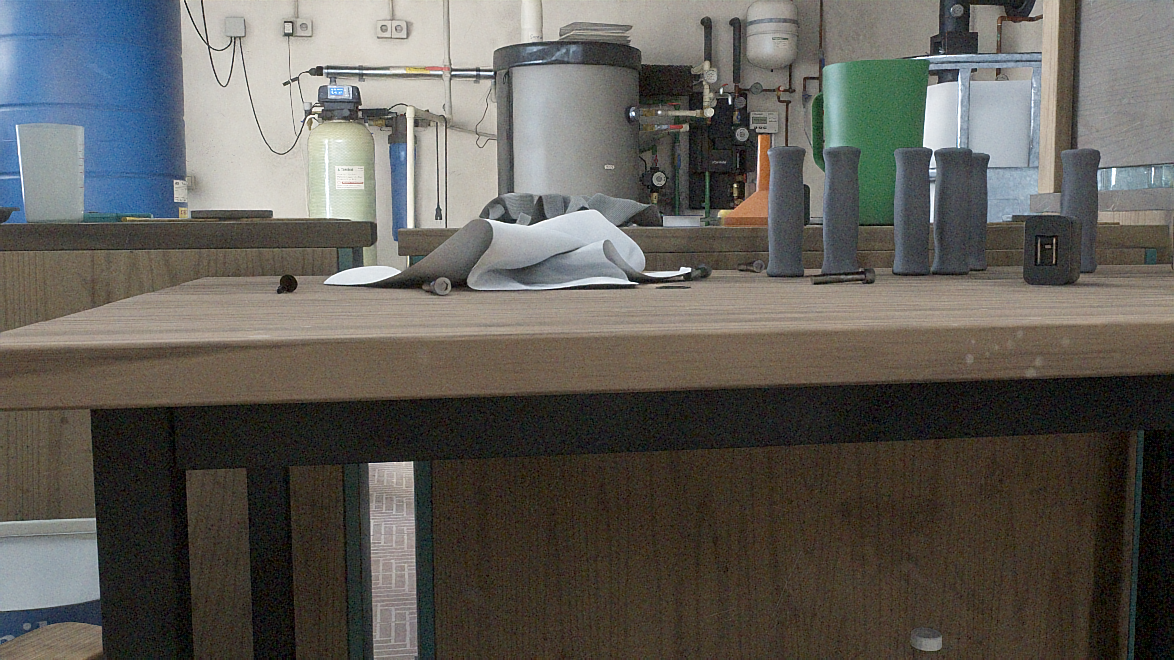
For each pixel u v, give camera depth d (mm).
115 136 4455
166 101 4650
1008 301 755
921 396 651
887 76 1349
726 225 1389
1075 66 1735
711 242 1310
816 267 1335
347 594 1279
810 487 1360
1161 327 614
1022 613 1426
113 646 581
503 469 1293
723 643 1360
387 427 600
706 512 1340
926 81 1359
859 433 647
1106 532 1436
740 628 1362
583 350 559
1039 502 1415
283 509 1143
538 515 1305
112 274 1202
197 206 5562
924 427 654
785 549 1362
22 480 1206
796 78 6025
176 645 587
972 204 1213
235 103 5547
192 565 1245
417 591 1444
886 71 1349
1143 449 1349
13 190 4408
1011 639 1427
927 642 1124
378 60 5645
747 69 5975
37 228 1185
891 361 588
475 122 5757
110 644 581
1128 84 1609
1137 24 1586
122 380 523
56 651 957
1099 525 1433
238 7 5507
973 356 596
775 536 1358
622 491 1320
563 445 618
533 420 613
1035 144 2195
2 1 4340
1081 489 1424
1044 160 1774
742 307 719
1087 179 1151
